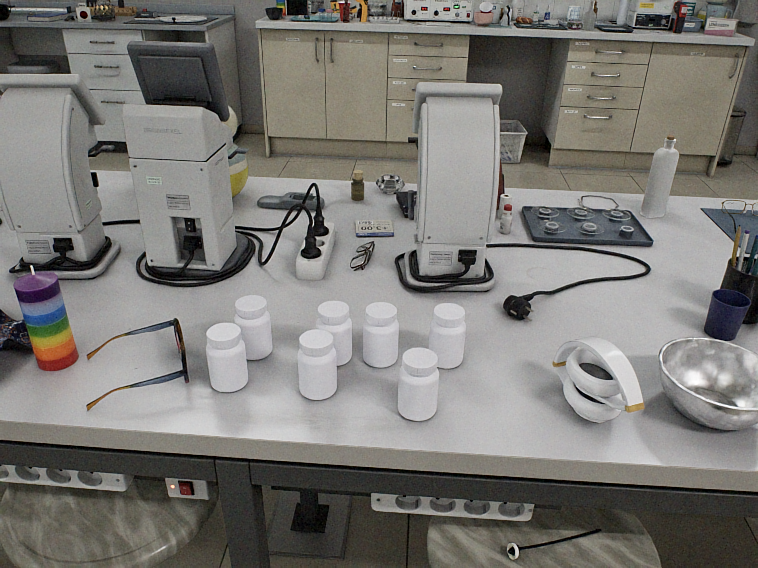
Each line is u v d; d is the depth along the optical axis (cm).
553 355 102.3
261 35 388.3
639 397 80.8
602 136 403.6
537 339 106.3
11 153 110.1
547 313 113.7
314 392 90.1
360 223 146.0
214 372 90.5
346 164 419.1
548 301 117.4
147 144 109.7
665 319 112.7
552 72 424.6
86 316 109.7
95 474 99.6
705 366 95.7
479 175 109.6
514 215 153.3
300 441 83.9
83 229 117.6
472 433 85.9
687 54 375.3
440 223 113.3
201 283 119.6
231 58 437.5
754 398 90.3
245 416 88.0
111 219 146.5
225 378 90.6
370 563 154.2
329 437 84.7
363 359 100.4
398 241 139.0
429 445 83.7
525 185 391.0
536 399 92.5
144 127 108.2
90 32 389.7
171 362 98.6
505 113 457.9
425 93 111.7
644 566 96.0
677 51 374.9
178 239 120.7
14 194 112.4
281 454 85.0
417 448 83.2
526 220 148.1
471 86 111.6
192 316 110.4
